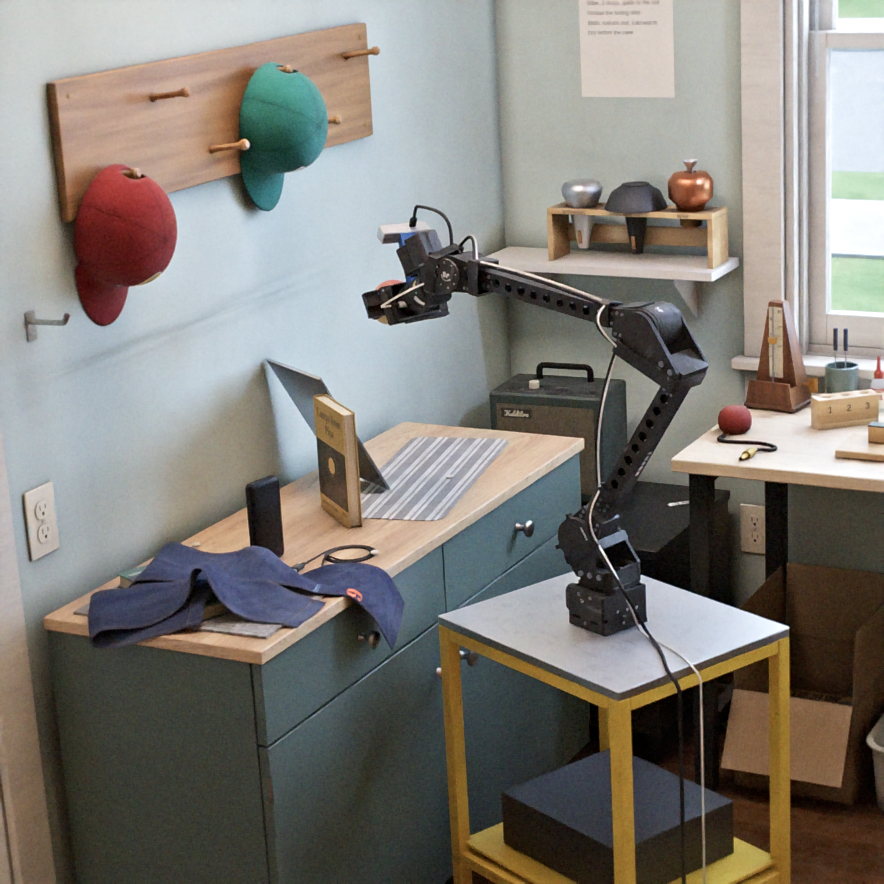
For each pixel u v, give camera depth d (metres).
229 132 3.527
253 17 3.593
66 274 3.193
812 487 4.392
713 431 4.043
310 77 3.746
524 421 4.373
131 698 3.138
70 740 3.224
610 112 4.365
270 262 3.714
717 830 3.387
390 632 3.259
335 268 3.921
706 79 4.244
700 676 3.171
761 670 4.233
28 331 3.118
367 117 3.943
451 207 4.325
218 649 3.020
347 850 3.287
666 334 3.102
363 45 3.905
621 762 3.096
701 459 3.865
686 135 4.299
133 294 3.353
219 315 3.582
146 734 3.144
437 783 3.555
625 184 4.281
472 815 3.693
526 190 4.511
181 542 3.485
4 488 3.078
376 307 3.498
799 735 4.012
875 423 3.854
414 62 4.126
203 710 3.076
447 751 3.475
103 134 3.215
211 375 3.577
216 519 3.632
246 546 3.446
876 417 4.034
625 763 3.102
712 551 3.963
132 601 3.141
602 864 3.286
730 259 4.300
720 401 4.436
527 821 3.429
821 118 4.217
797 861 3.833
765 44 4.145
